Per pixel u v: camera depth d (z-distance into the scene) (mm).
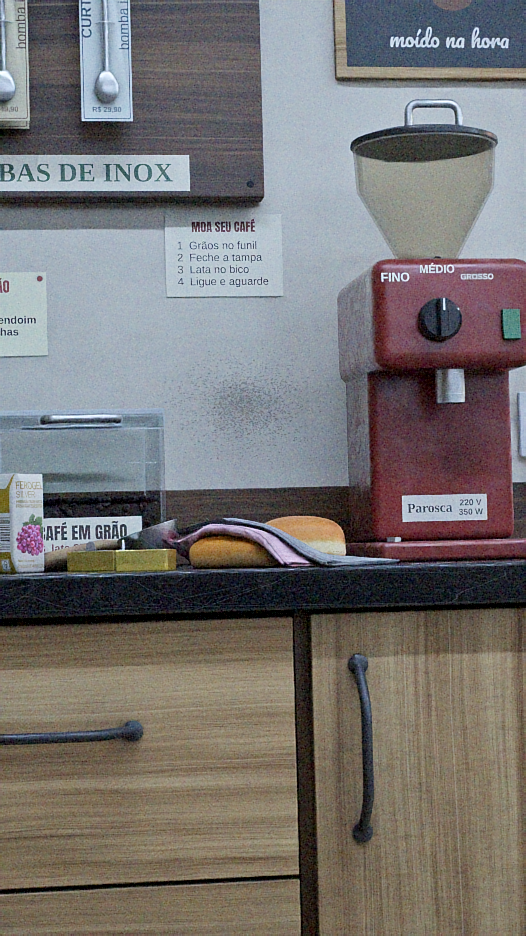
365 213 2495
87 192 2412
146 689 1834
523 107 2530
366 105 2501
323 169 2490
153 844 1828
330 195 2489
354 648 1863
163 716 1835
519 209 2523
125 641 1833
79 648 1827
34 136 2406
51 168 2407
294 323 2475
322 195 2488
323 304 2481
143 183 2422
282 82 2487
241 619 1849
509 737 1880
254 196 2441
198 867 1833
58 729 1821
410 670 1869
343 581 1844
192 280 2458
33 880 1811
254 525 1911
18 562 1982
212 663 1843
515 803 1878
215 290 2461
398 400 2238
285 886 1843
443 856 1865
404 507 2233
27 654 1820
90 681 1827
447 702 1873
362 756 1820
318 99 2493
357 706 1861
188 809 1834
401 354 2155
